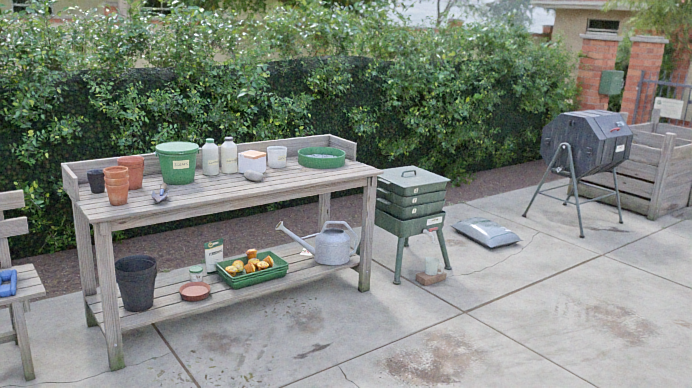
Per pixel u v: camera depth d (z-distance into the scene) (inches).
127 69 150.43
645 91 320.03
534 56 260.49
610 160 184.80
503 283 149.35
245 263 132.25
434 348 118.02
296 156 142.15
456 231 185.32
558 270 158.75
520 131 268.17
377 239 175.61
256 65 175.44
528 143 277.99
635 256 170.88
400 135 219.77
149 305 112.99
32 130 142.33
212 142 120.76
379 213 151.28
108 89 154.45
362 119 202.78
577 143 182.76
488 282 149.58
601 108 293.47
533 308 136.57
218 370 107.35
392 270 154.54
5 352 108.73
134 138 153.51
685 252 175.61
